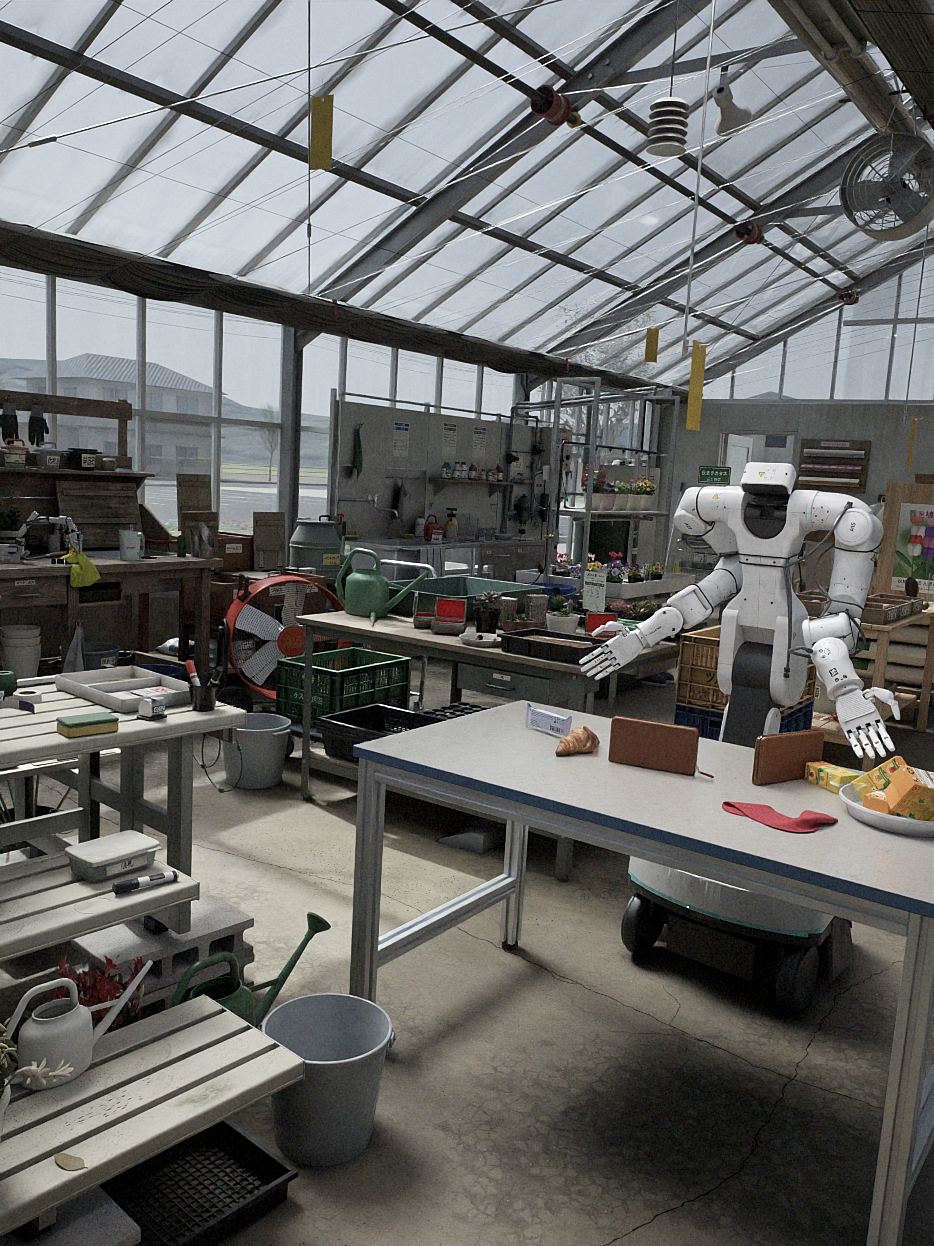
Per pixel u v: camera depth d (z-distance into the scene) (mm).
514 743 2384
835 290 9818
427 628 3861
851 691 2146
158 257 5436
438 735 2417
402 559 7322
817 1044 2493
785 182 7900
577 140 6315
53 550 5268
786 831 1876
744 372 10377
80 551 4892
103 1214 1535
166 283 5601
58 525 5236
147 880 1914
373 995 2384
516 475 9395
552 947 2927
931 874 1702
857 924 3205
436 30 4582
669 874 2745
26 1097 1635
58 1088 1663
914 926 1609
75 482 5546
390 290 7280
